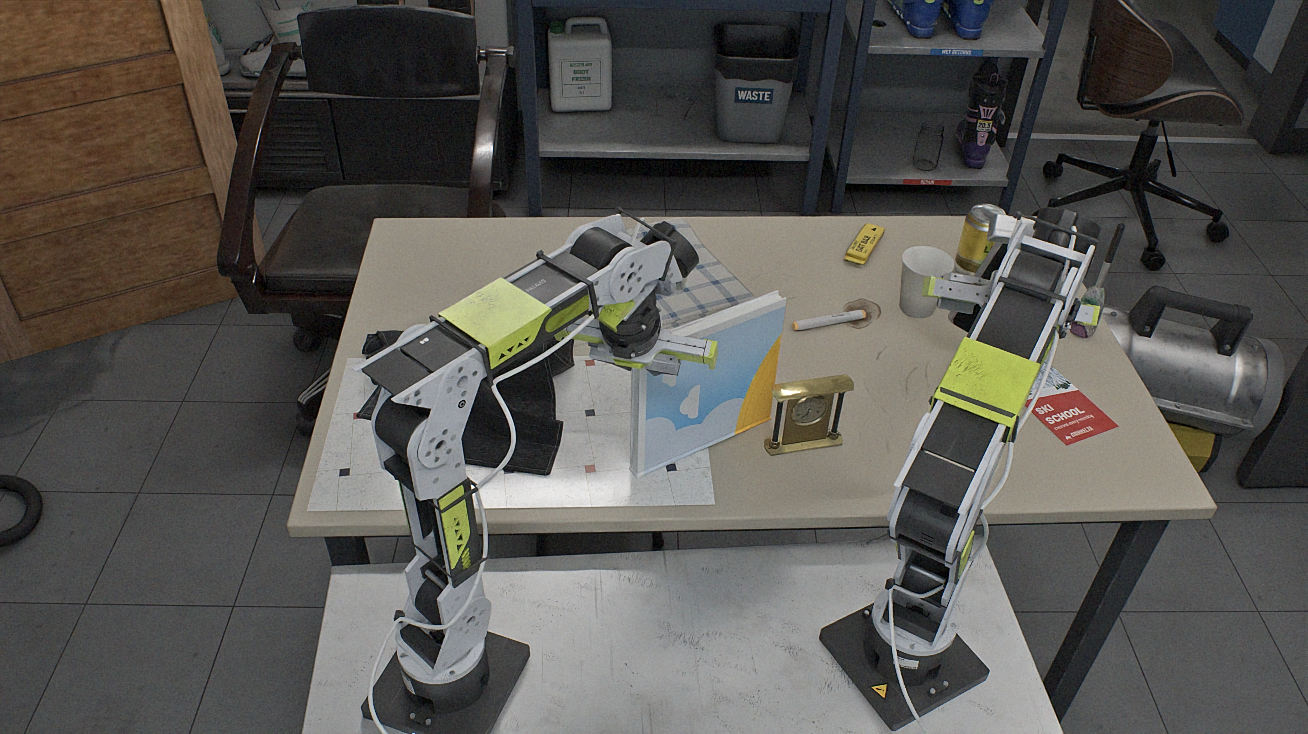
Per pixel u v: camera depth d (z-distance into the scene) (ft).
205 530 7.248
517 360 4.754
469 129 10.068
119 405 8.188
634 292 3.339
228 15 10.195
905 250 5.270
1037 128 12.124
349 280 7.193
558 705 3.781
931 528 2.876
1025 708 3.812
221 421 8.080
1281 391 7.241
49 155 7.807
